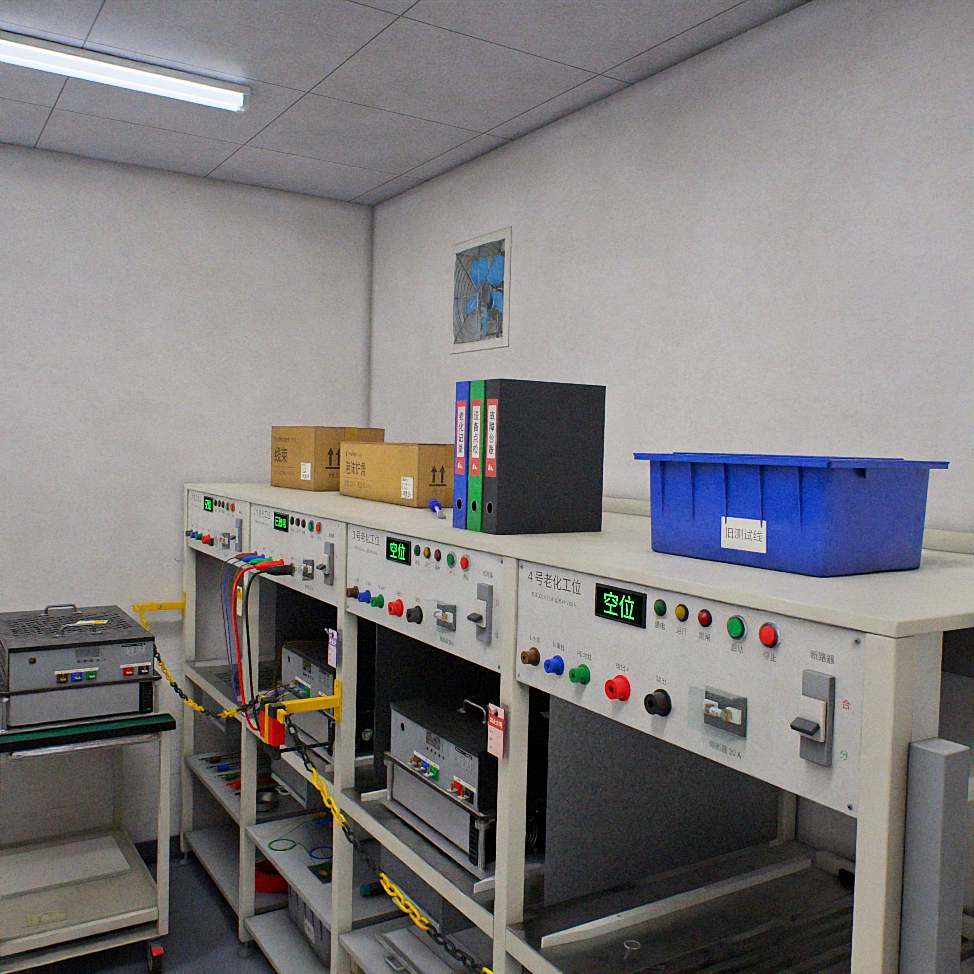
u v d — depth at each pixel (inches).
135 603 141.98
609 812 72.95
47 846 131.94
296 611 121.59
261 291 149.90
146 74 101.14
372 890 100.97
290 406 153.38
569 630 61.26
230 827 146.64
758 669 47.78
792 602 45.68
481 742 77.32
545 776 83.83
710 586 50.30
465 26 89.59
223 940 123.26
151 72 100.77
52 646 108.69
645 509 99.77
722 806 79.59
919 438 73.99
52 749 103.50
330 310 156.24
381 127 119.08
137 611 138.39
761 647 47.61
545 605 63.54
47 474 134.67
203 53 97.53
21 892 117.80
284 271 151.74
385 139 123.77
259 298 149.78
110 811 141.53
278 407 152.32
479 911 70.32
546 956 63.38
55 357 134.48
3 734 106.78
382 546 85.01
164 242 141.65
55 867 124.43
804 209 83.40
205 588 147.48
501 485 74.61
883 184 76.70
